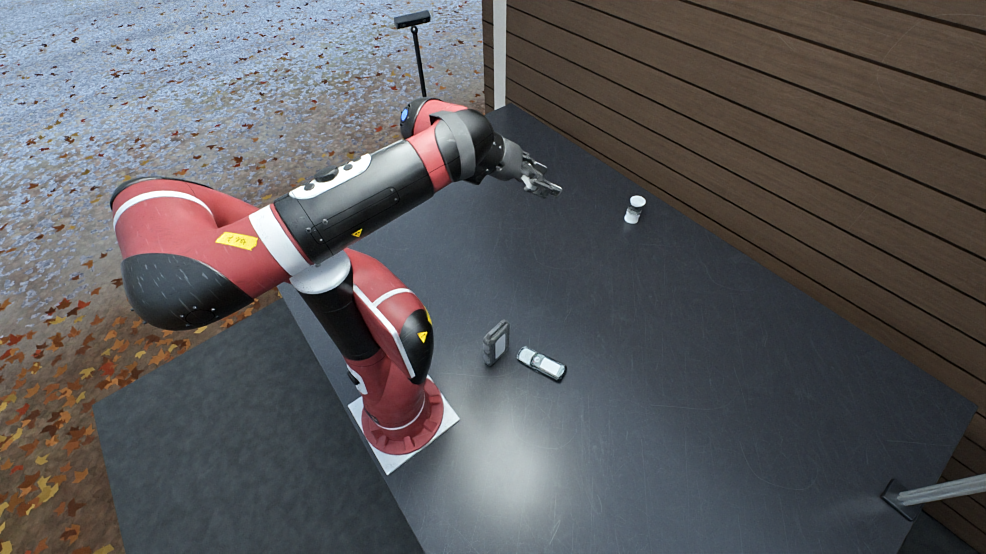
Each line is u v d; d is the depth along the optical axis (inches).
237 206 23.83
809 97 44.72
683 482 36.79
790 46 43.63
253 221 18.21
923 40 35.99
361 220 19.57
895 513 35.01
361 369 28.45
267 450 67.72
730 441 38.89
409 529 60.52
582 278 51.12
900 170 41.97
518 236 55.69
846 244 49.66
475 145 21.82
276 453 67.41
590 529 34.69
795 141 48.06
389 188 19.72
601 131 70.29
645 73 58.28
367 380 29.68
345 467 65.93
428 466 37.96
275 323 82.86
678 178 63.28
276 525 61.09
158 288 16.70
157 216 18.44
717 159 56.73
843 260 50.89
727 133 53.76
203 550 59.27
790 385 42.18
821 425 39.65
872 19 37.76
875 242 47.14
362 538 59.91
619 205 59.14
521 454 38.48
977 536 56.17
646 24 54.43
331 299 21.73
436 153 20.64
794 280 57.33
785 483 36.59
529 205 59.43
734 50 47.98
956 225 40.82
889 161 42.28
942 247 42.61
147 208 18.64
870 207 45.71
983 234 39.61
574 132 75.43
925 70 36.86
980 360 45.22
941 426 39.39
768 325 46.57
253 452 67.56
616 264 52.41
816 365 43.48
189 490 64.18
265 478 65.09
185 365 77.43
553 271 51.87
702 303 48.55
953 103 36.59
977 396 47.29
